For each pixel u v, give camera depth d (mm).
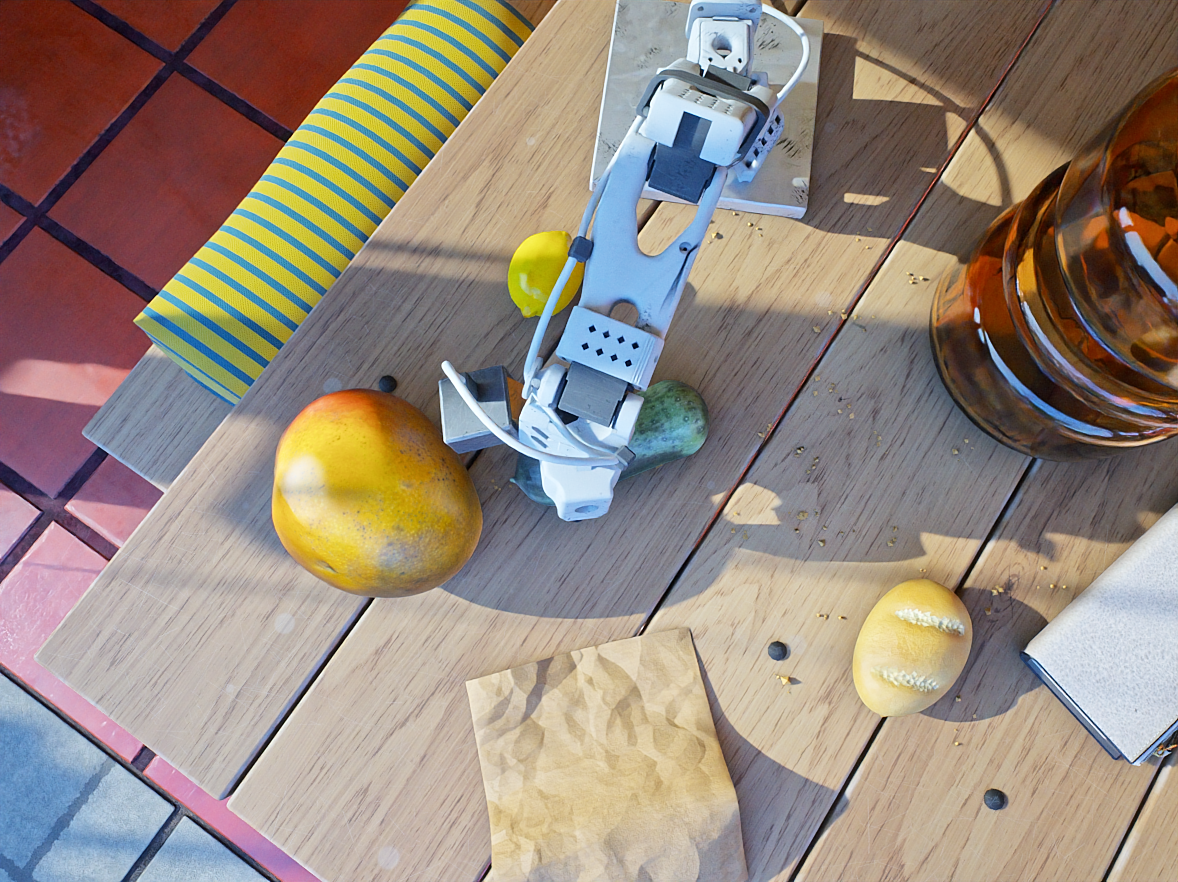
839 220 698
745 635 627
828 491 650
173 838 1295
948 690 620
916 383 670
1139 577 619
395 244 690
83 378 1447
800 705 617
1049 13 743
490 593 631
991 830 601
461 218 695
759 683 620
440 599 630
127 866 1286
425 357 670
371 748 607
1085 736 615
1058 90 726
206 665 618
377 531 533
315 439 539
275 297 842
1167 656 607
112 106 1556
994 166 710
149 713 611
